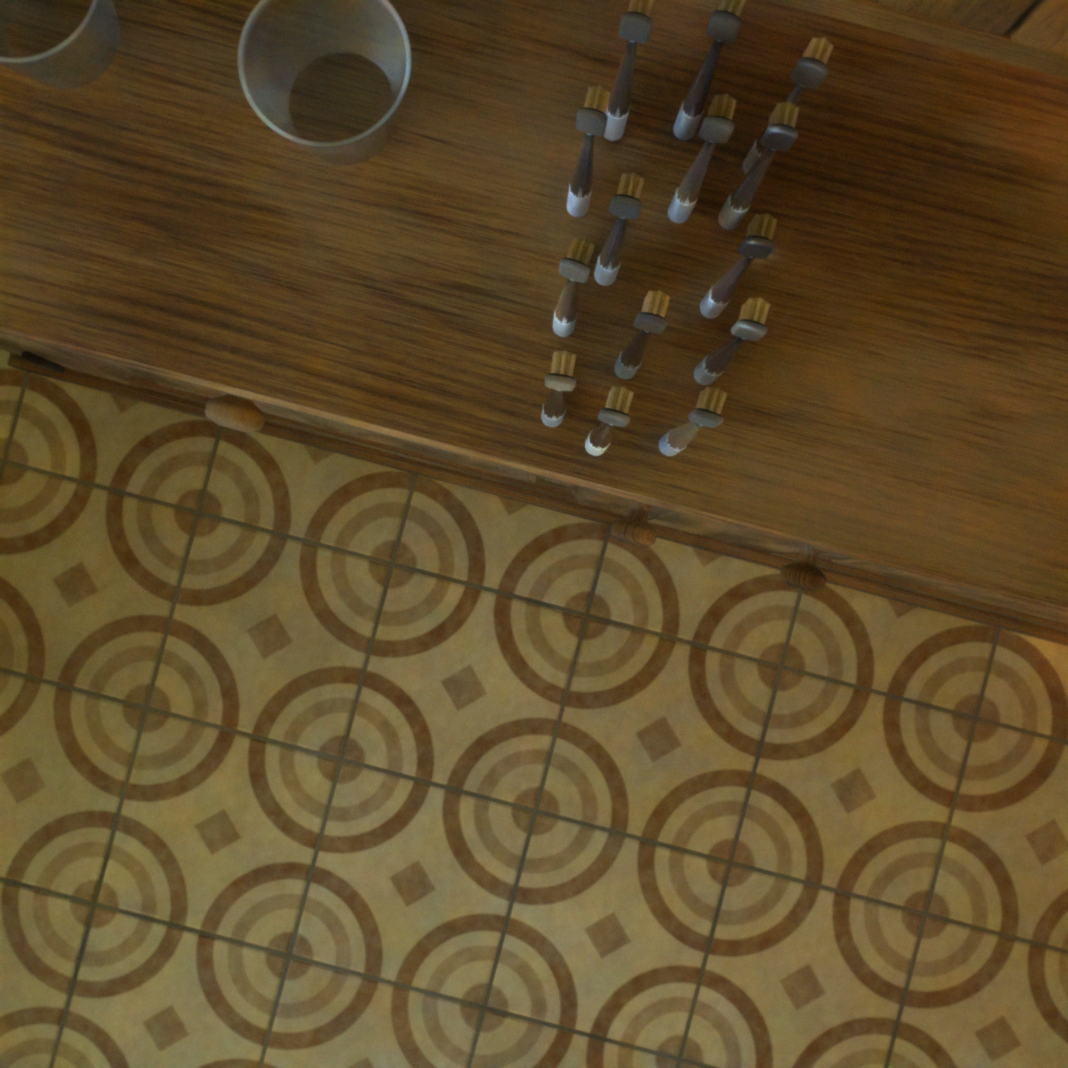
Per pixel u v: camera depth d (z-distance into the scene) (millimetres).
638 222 911
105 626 1827
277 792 1824
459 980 1820
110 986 1820
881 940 1821
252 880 1822
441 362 910
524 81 912
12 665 1826
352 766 1824
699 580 1827
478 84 912
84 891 1822
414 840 1823
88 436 1830
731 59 912
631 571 1828
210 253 911
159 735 1825
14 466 1829
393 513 1829
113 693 1825
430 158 911
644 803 1823
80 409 1830
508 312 910
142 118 912
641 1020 1820
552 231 911
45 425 1830
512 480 1624
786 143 734
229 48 912
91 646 1826
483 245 911
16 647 1826
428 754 1824
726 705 1825
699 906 1822
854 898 1822
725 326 910
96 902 1822
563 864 1822
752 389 909
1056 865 1822
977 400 909
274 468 1829
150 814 1823
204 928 1821
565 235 911
